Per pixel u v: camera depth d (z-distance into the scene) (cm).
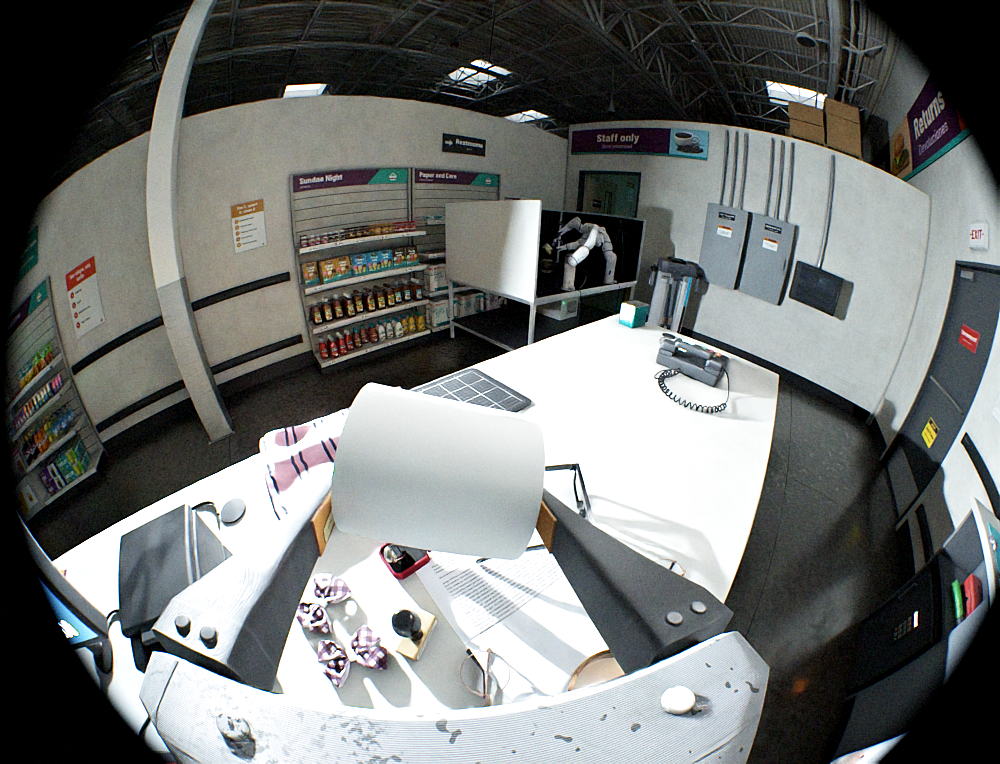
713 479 49.2
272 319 223.9
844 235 185.2
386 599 29.9
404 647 23.9
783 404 248.4
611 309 468.0
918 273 122.5
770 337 294.9
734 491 46.3
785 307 269.7
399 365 274.9
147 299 121.1
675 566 35.1
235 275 182.0
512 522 11.2
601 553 8.4
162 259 93.8
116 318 97.9
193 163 106.0
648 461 53.6
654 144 298.6
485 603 31.1
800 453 184.3
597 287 278.5
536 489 11.5
